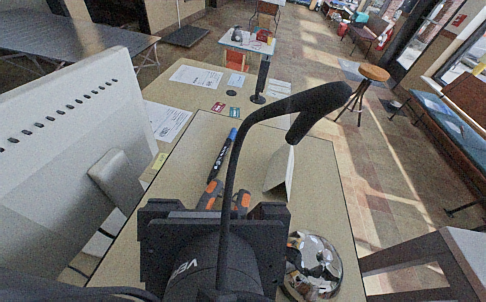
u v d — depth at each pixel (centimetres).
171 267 13.2
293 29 536.2
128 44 143.6
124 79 33.6
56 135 24.2
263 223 13.8
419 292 61.2
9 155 20.5
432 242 29.2
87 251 43.8
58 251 29.1
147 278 13.1
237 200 24.9
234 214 14.9
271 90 114.8
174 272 11.0
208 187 25.5
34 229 24.0
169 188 27.3
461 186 193.4
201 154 32.6
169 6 328.3
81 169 27.9
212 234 12.8
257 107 99.5
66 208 27.2
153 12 290.9
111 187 32.0
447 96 225.2
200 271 9.9
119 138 33.8
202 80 109.4
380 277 120.7
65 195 26.5
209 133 36.5
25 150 21.6
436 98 230.8
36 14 154.0
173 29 358.0
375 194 167.3
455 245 26.2
